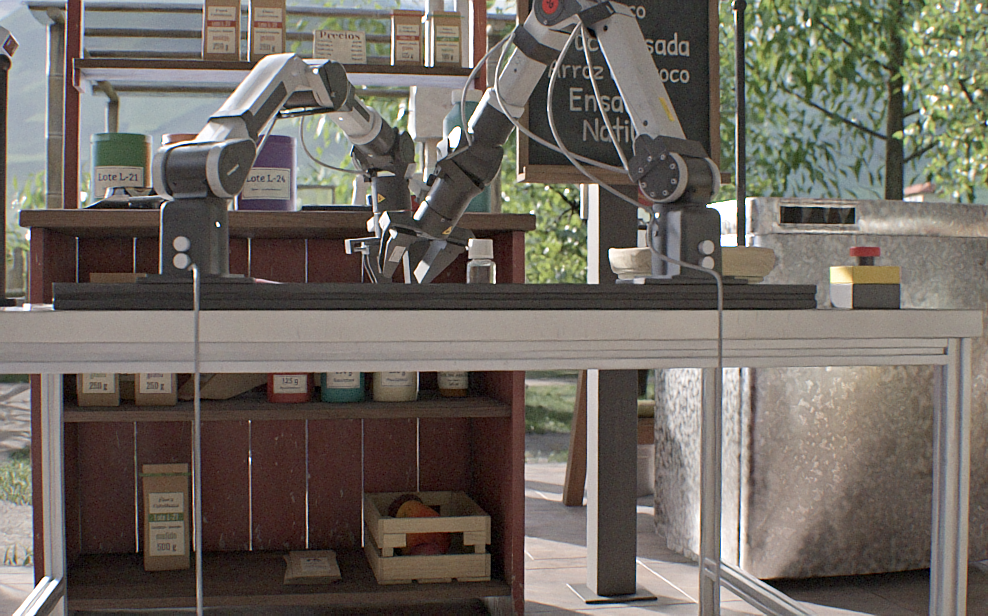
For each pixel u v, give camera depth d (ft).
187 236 4.607
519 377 8.693
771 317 4.939
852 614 9.373
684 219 4.914
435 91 16.696
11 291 37.025
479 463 9.938
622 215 9.980
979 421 10.558
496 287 4.794
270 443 9.941
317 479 10.013
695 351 4.948
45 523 7.423
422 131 16.668
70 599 8.169
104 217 8.095
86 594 8.317
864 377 10.185
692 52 10.029
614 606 9.729
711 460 8.122
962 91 41.775
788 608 6.756
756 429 10.102
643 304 4.891
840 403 10.147
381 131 6.012
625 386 9.997
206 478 9.847
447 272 10.197
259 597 8.402
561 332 4.797
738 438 10.296
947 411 5.111
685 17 10.016
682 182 4.934
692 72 10.031
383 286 4.722
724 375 10.551
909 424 10.295
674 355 4.934
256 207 9.371
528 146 9.781
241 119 4.917
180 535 9.136
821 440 10.124
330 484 10.033
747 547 10.153
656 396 12.006
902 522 10.289
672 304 4.911
